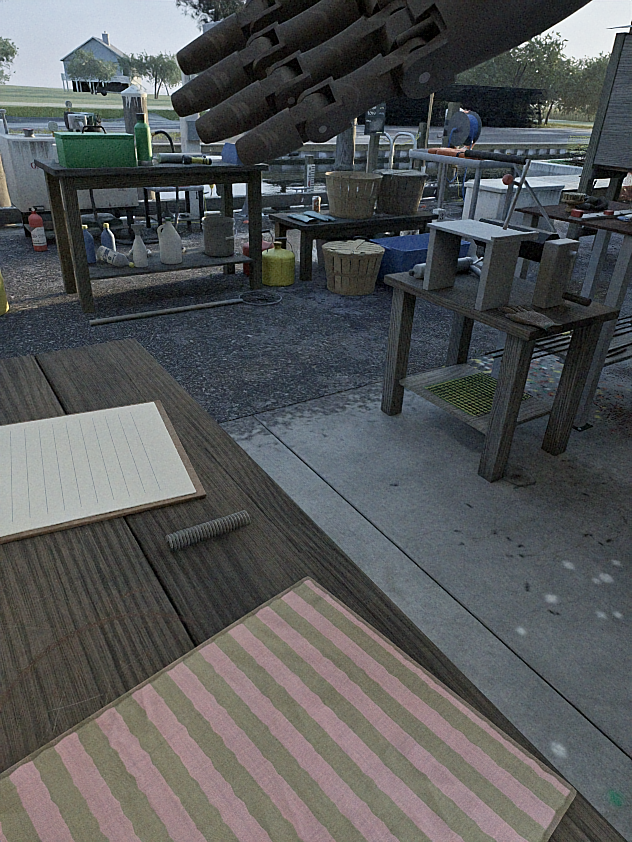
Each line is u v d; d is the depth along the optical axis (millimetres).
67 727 379
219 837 324
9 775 349
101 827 327
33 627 448
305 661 428
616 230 2219
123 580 494
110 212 6108
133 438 686
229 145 3781
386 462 2288
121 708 390
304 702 399
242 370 2993
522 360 1955
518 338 1924
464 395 2420
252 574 507
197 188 5692
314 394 2785
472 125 7545
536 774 363
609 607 1668
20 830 324
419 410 2684
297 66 217
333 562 525
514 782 358
